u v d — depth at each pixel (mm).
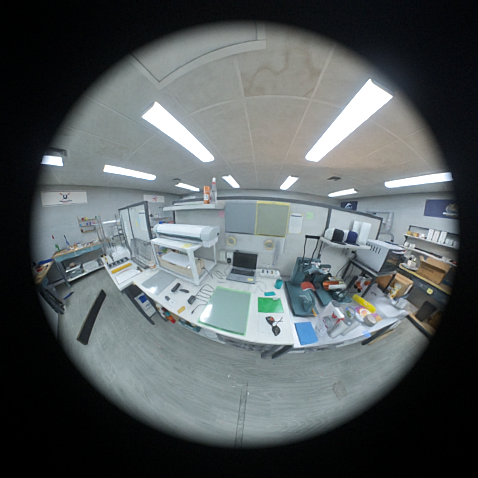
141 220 820
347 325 244
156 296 497
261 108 462
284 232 855
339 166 1033
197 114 488
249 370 446
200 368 413
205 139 887
